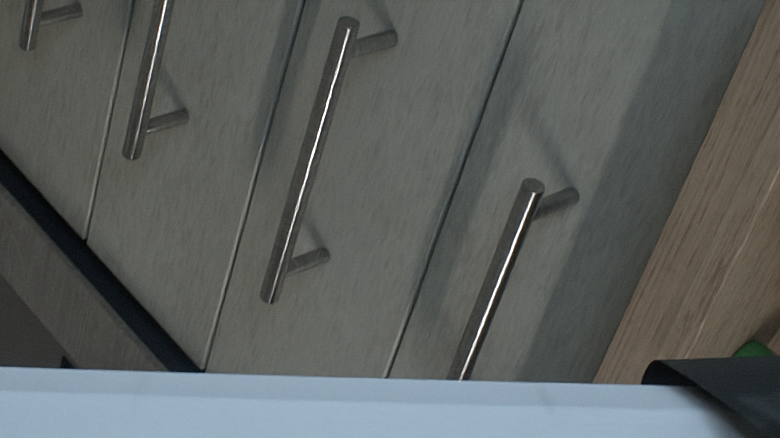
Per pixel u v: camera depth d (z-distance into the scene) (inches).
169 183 47.32
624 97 34.87
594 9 34.83
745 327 34.40
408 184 40.27
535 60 36.36
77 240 52.34
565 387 3.43
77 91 49.47
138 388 3.32
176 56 45.55
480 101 37.87
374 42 38.79
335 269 43.06
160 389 3.32
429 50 38.59
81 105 49.51
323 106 39.02
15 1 50.65
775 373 3.40
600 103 35.38
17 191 53.30
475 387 3.41
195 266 47.47
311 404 3.25
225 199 45.64
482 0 37.01
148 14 45.97
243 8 42.98
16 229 52.31
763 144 30.69
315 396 3.30
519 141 37.32
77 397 3.25
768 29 29.96
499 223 38.43
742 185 31.27
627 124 35.00
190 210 46.94
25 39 47.47
